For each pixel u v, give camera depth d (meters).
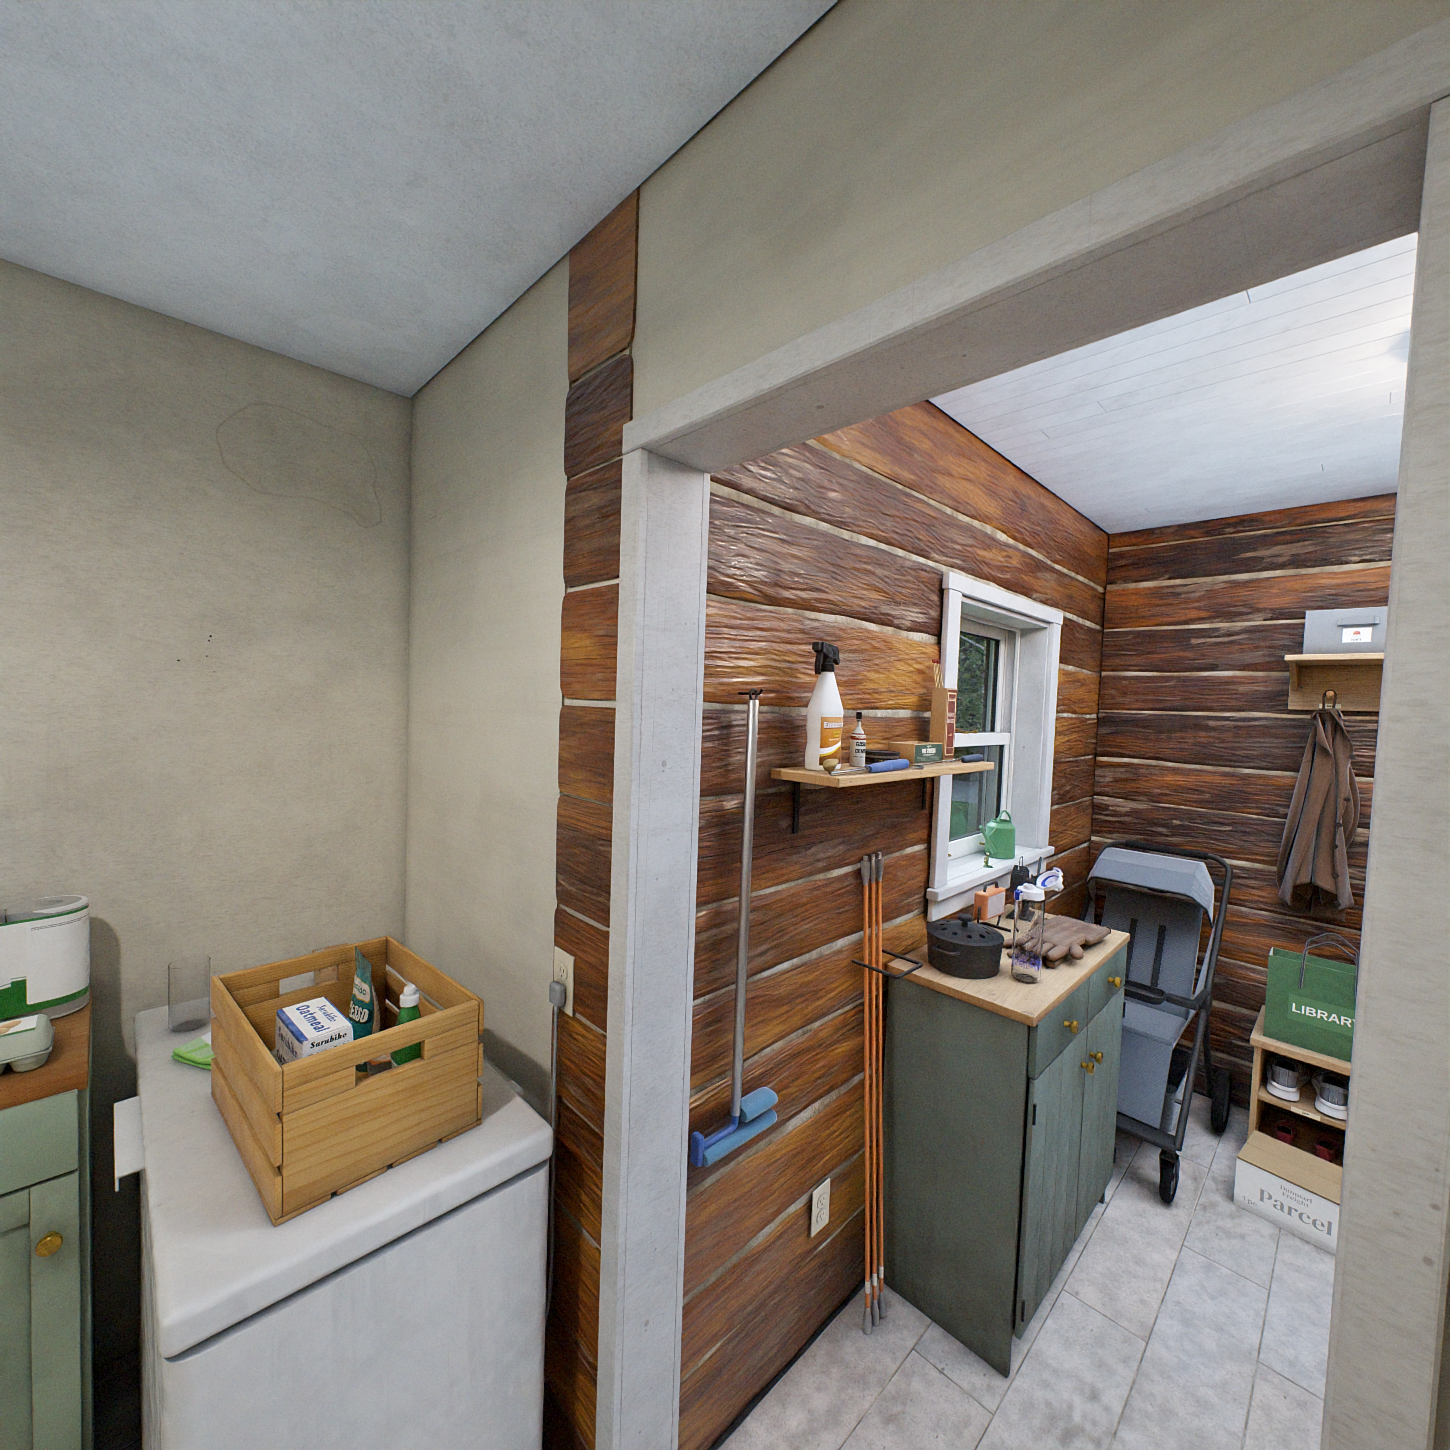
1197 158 0.492
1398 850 0.418
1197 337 1.395
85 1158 1.122
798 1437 1.378
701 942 1.244
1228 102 0.498
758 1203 1.413
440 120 0.931
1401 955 0.418
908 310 0.670
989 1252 1.542
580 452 1.167
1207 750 2.672
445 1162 1.004
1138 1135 2.104
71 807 1.385
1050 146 0.592
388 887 1.849
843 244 0.758
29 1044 1.089
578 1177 1.187
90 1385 1.143
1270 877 2.531
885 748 1.680
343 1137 0.931
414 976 1.255
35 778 1.345
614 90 0.876
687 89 0.870
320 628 1.694
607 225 1.101
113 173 1.050
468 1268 0.999
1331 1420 0.443
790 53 0.814
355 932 1.795
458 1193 0.980
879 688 1.645
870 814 1.641
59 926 1.263
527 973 1.339
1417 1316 0.413
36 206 1.129
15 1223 1.053
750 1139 1.380
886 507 1.616
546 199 1.072
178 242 1.208
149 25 0.811
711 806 1.244
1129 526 2.796
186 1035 1.340
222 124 0.951
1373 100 0.424
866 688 1.601
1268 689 2.532
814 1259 1.583
